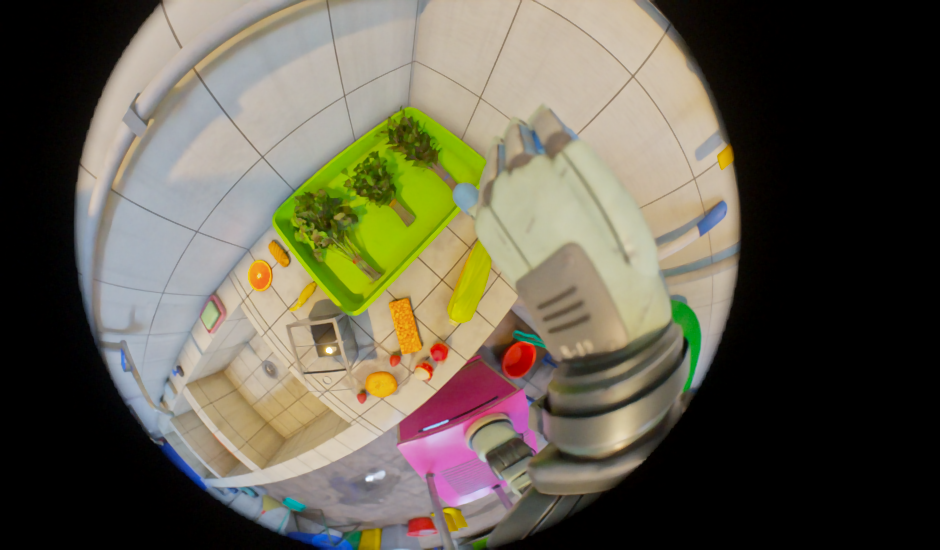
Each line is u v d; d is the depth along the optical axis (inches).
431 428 20.01
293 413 19.54
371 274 16.18
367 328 15.75
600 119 8.01
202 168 7.92
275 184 14.79
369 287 16.63
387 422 13.12
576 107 8.95
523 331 45.90
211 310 13.46
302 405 20.30
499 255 3.02
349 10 7.40
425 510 20.77
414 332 15.34
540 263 2.26
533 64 9.01
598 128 8.57
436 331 16.03
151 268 6.38
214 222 11.15
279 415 18.95
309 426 18.43
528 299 2.54
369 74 13.57
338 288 16.35
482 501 21.67
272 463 9.33
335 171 18.64
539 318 2.34
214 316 13.39
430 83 16.98
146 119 2.30
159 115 3.38
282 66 7.91
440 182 19.76
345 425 13.44
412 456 16.88
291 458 10.00
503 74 11.32
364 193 16.56
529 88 10.72
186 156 6.40
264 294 15.70
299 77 9.44
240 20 3.05
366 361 14.86
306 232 14.39
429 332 15.97
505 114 14.08
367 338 15.51
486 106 14.85
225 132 7.97
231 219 12.67
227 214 12.00
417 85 18.32
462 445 17.70
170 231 7.46
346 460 30.95
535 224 2.24
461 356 15.46
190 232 9.30
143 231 5.08
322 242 14.84
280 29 5.80
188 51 2.21
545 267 2.16
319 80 10.78
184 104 4.48
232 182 10.78
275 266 16.54
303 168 16.37
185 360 11.40
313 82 10.56
